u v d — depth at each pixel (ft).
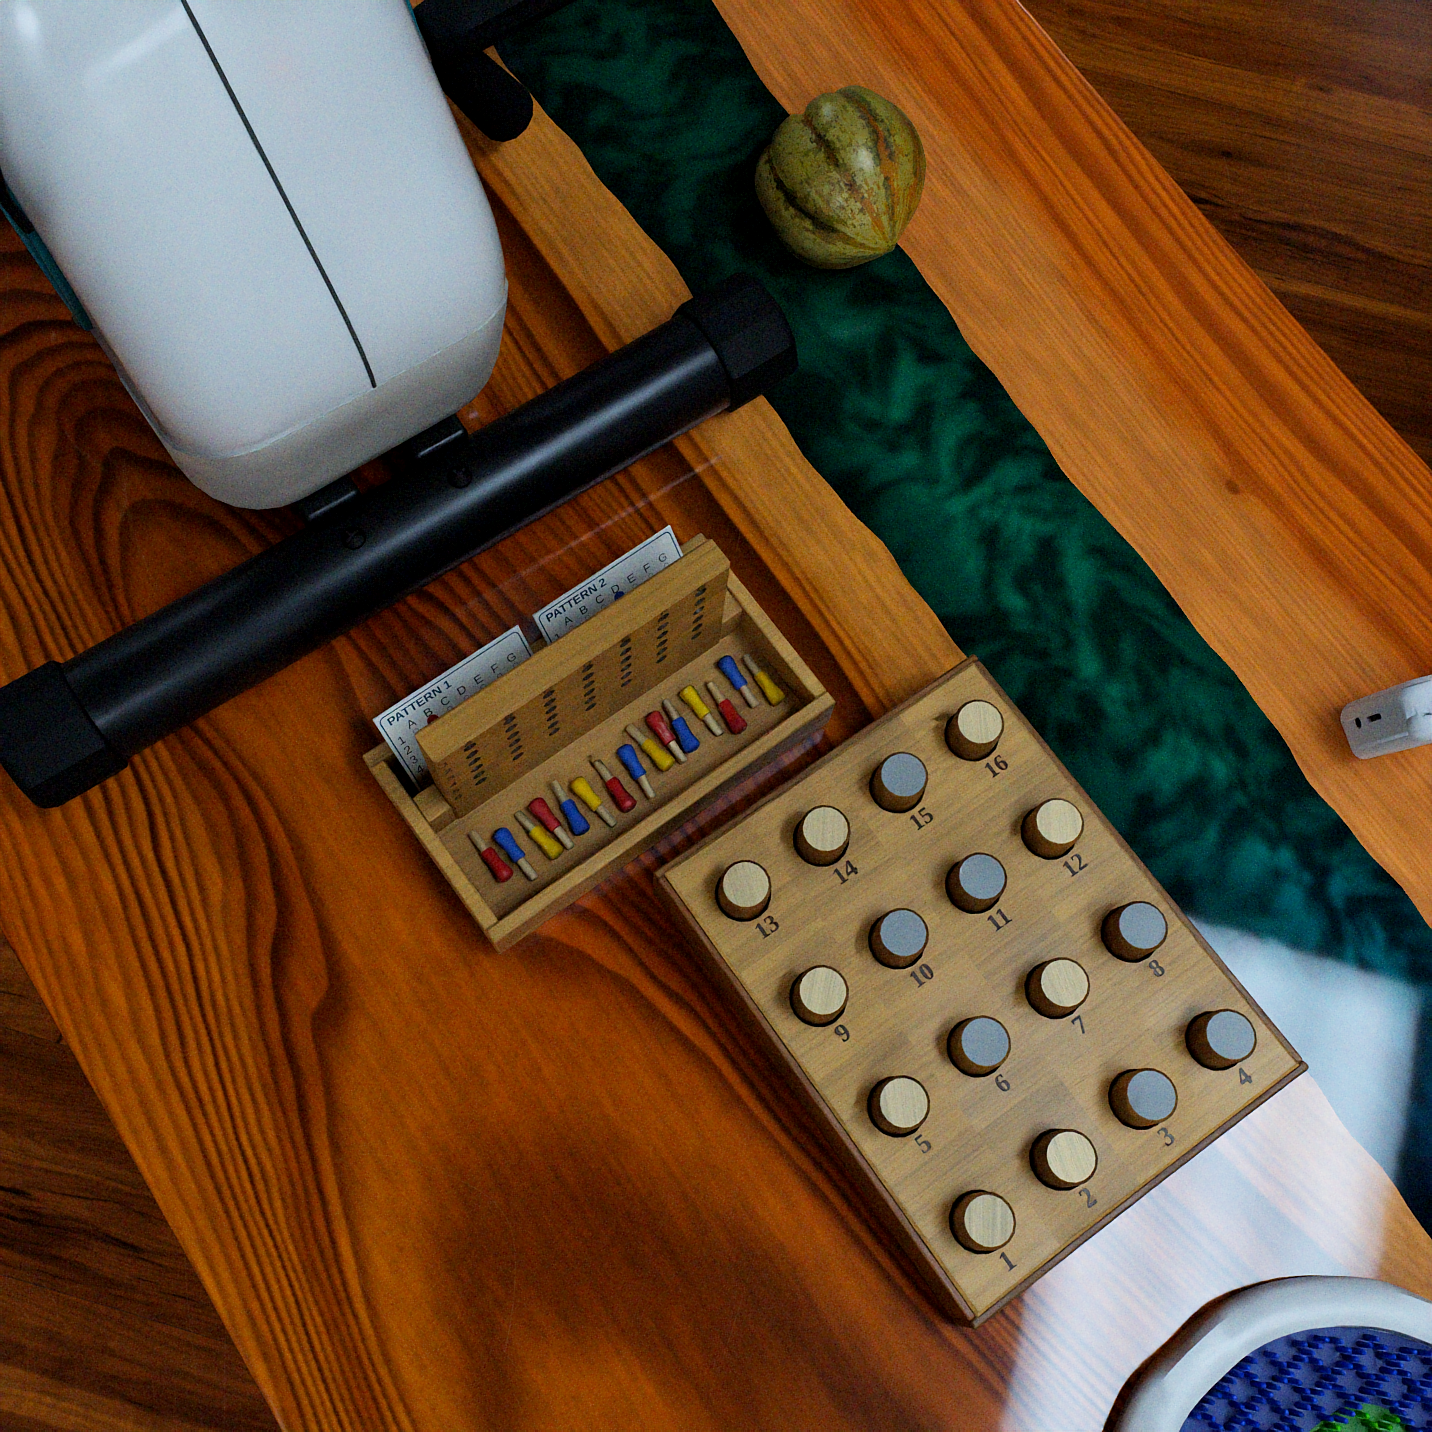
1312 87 6.548
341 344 2.405
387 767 2.908
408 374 2.526
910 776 2.800
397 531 2.954
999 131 3.490
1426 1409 2.755
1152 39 6.592
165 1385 5.013
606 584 2.982
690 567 2.747
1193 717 3.118
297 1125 2.837
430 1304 2.762
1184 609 3.183
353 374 2.455
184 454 2.549
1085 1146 2.630
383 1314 2.755
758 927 2.787
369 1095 2.856
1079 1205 2.676
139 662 2.859
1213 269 3.409
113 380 3.241
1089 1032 2.758
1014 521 3.225
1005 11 3.578
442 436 2.968
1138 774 3.081
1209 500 3.254
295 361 2.382
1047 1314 2.795
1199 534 3.231
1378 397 6.157
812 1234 2.816
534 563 3.161
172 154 2.173
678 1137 2.854
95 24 2.068
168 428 2.472
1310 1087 2.923
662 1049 2.897
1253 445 3.293
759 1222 2.818
